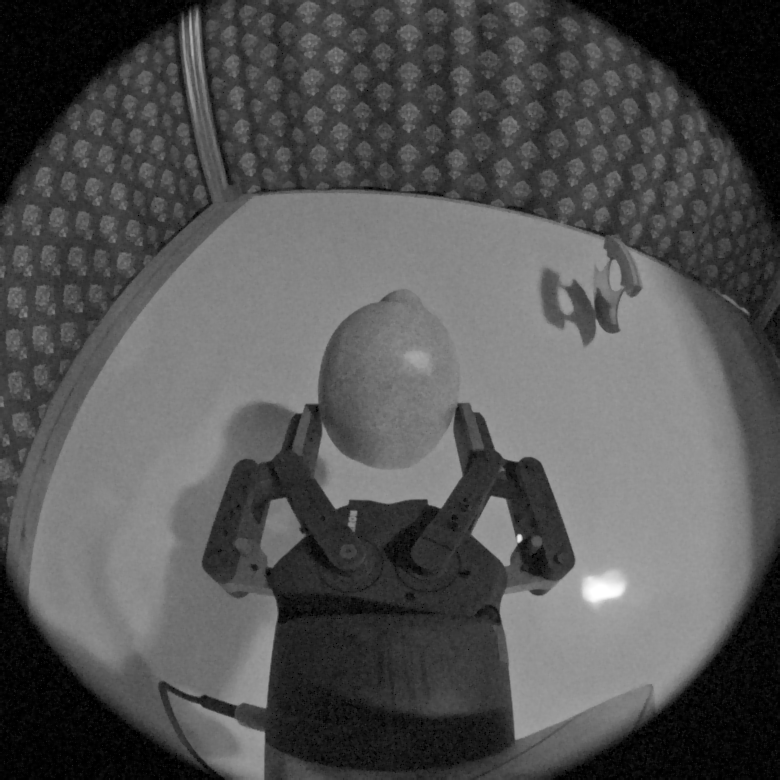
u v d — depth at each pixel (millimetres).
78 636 151
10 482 230
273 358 381
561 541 102
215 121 528
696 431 304
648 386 349
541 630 207
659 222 485
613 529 253
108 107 238
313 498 118
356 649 57
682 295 477
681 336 406
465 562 101
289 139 584
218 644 200
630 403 335
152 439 318
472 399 345
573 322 412
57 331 354
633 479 281
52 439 309
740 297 477
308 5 261
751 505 218
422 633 61
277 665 61
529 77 357
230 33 303
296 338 397
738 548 190
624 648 174
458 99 436
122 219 436
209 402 347
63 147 196
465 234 533
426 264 478
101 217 385
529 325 406
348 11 287
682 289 491
